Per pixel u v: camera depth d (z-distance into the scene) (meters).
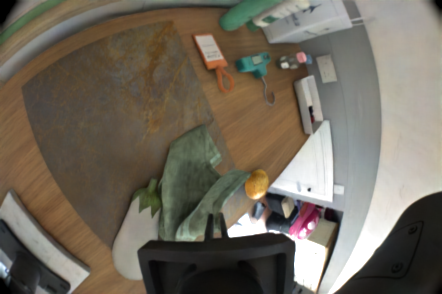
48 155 0.127
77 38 0.128
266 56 0.360
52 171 0.132
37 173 0.113
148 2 0.191
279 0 0.194
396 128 0.405
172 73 0.245
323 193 1.054
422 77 0.168
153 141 0.238
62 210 0.141
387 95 0.411
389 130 0.464
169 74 0.242
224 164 0.331
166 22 0.220
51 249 0.104
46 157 0.124
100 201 0.185
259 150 0.401
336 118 0.738
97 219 0.180
